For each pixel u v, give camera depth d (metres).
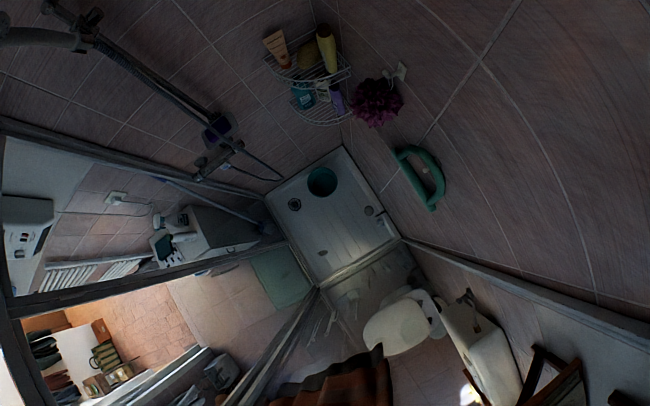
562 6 0.082
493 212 0.391
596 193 0.145
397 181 0.976
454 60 0.260
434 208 0.664
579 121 0.134
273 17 0.529
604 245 0.150
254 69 0.686
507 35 0.157
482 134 0.304
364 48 0.478
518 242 0.344
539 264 0.301
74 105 0.354
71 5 0.170
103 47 0.260
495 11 0.149
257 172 1.468
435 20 0.235
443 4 0.202
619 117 0.087
